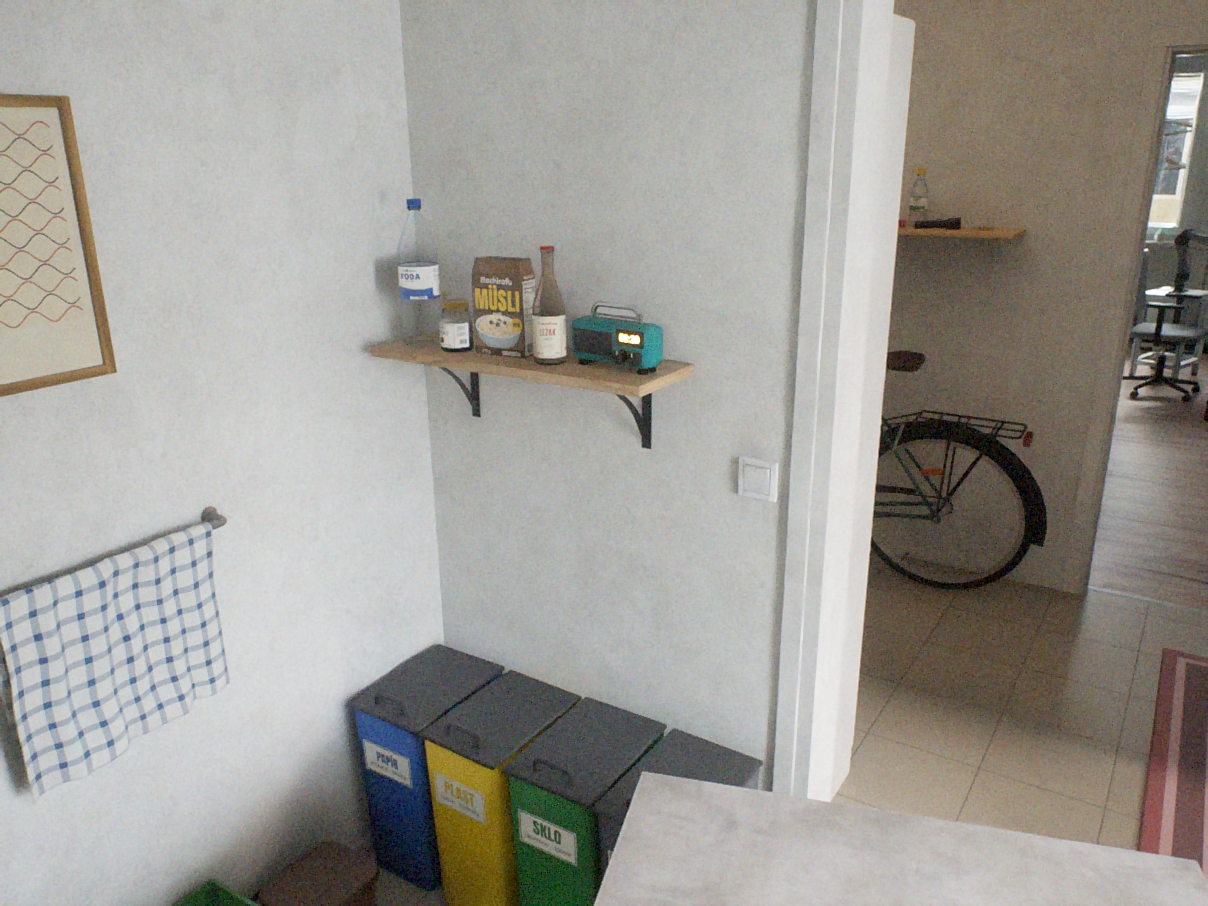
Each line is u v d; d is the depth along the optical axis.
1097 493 3.679
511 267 1.933
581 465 2.157
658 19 1.768
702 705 2.153
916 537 4.130
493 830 2.100
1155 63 3.200
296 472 2.060
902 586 3.893
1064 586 3.830
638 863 1.339
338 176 2.024
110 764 1.799
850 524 1.988
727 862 1.339
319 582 2.169
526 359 1.974
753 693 2.067
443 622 2.566
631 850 1.363
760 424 1.880
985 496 3.918
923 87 3.626
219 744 2.007
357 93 2.030
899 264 3.854
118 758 1.812
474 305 2.001
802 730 2.016
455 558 2.471
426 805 2.242
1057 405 3.671
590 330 1.871
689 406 1.959
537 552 2.305
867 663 3.325
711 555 2.029
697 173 1.809
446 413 2.346
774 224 1.753
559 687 2.390
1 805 1.637
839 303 1.720
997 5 3.418
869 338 2.234
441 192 2.165
